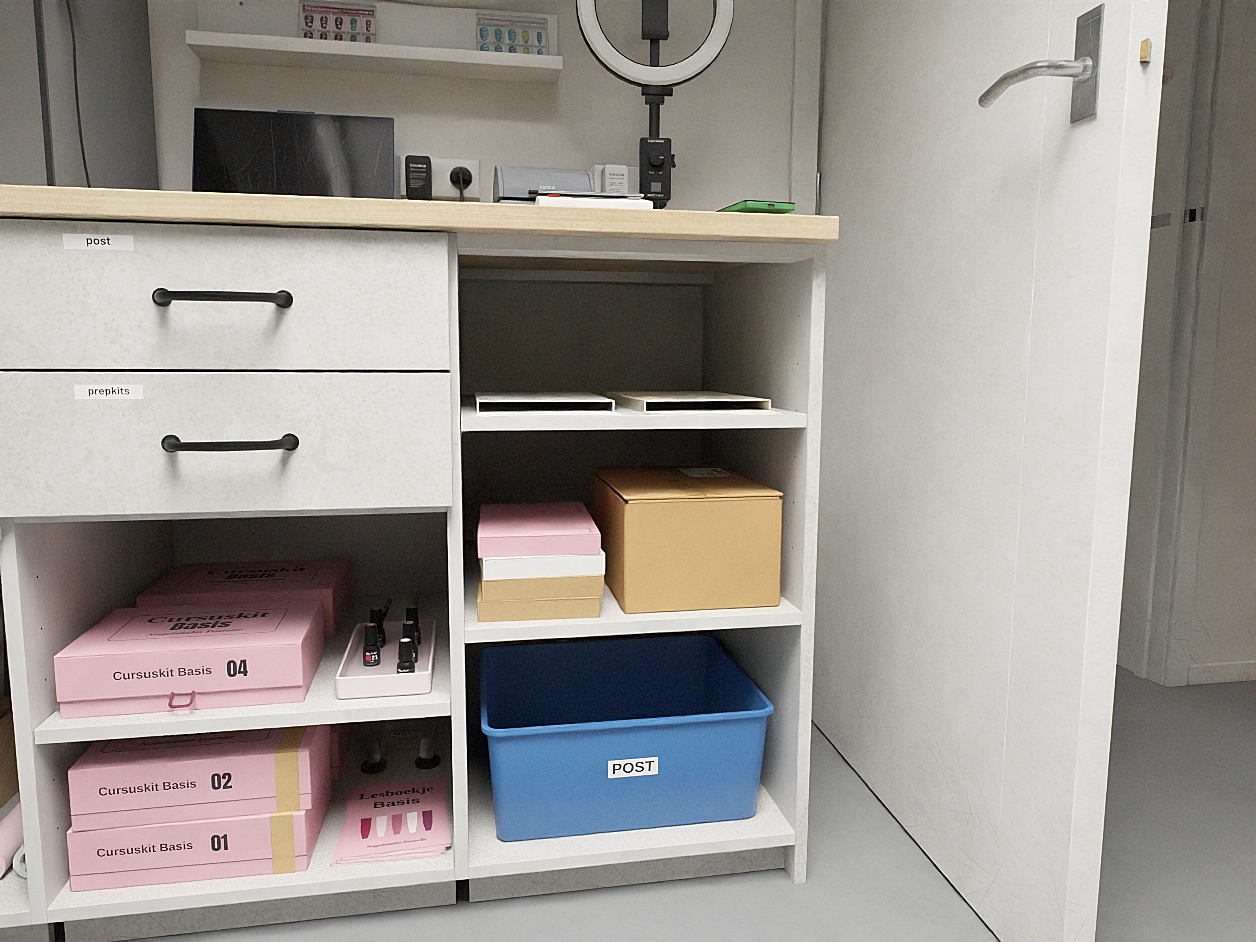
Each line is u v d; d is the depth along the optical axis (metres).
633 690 1.568
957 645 1.232
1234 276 1.936
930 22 1.284
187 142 1.511
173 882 1.126
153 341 0.997
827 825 1.422
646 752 1.236
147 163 1.419
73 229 0.967
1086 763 0.982
